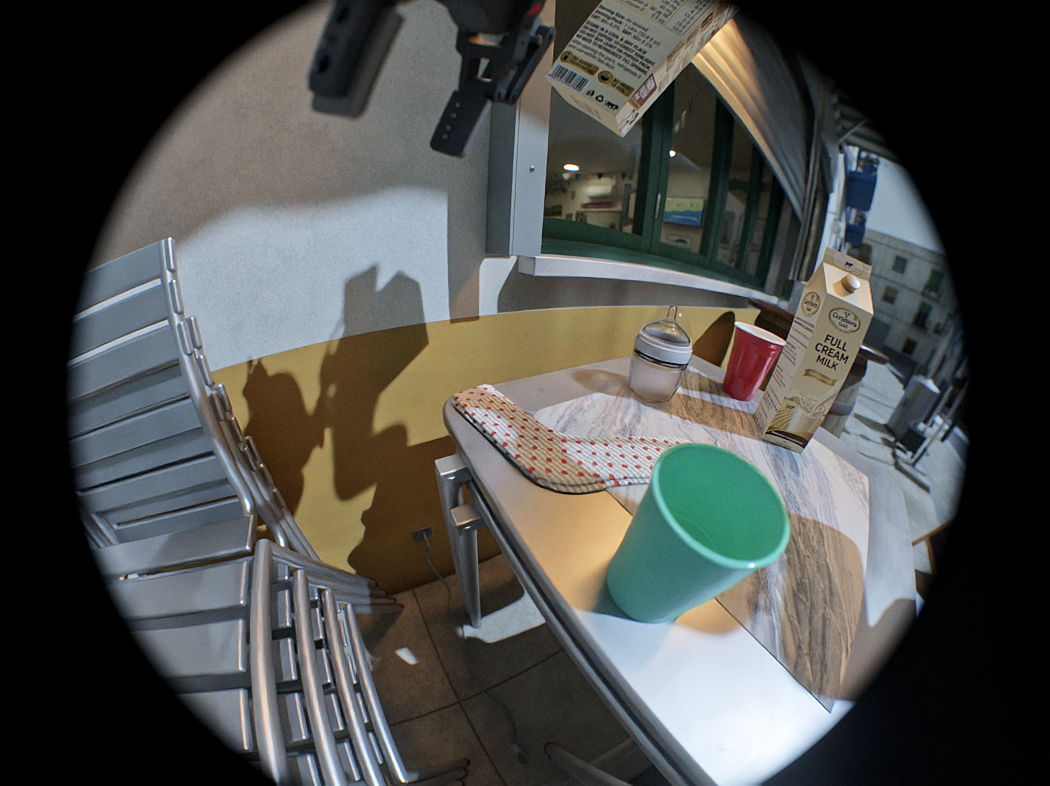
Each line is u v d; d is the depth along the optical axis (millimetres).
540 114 238
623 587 132
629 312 618
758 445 280
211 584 142
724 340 1033
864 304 157
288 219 229
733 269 952
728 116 506
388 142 239
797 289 588
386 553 618
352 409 404
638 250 635
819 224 1365
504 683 538
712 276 837
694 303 755
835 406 547
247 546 192
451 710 456
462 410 313
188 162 115
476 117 97
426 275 365
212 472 230
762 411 313
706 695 83
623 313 609
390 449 479
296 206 227
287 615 203
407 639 619
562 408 334
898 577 90
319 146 200
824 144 675
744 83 310
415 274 356
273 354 298
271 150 171
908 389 1374
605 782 111
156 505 192
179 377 172
